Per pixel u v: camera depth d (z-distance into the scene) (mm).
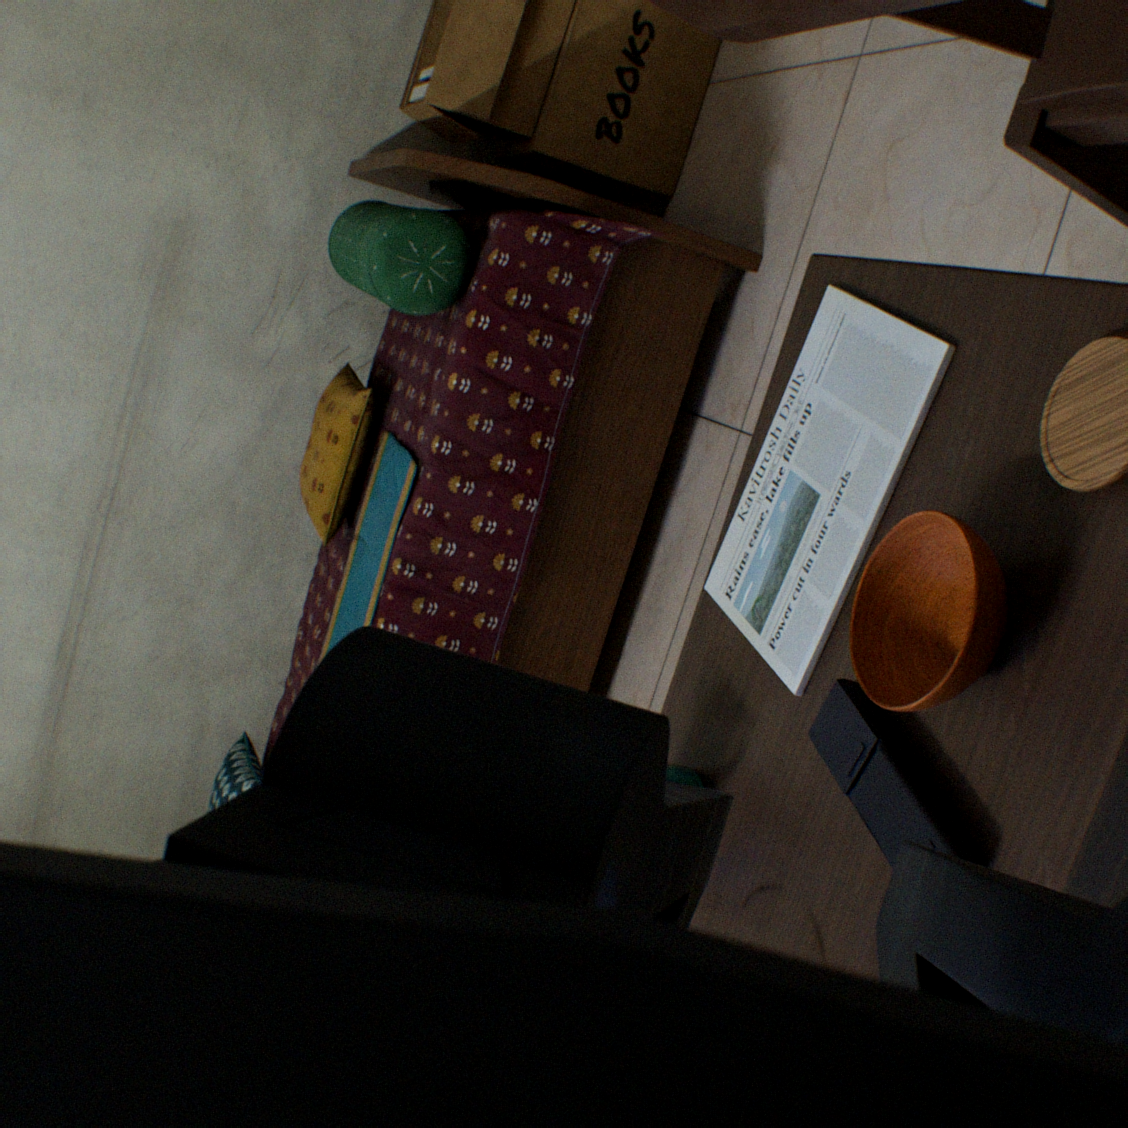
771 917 936
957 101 1715
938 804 780
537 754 75
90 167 2526
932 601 827
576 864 73
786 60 2225
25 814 2809
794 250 2051
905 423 911
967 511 838
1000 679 774
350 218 2363
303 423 2789
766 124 2243
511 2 2357
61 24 2438
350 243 2248
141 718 2838
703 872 139
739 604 1068
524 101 2440
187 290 2646
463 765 75
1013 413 816
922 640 826
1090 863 329
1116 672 689
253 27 2552
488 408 2068
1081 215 1437
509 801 74
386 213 2155
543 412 2090
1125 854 319
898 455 910
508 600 2148
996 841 744
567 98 2442
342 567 2463
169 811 2909
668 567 2211
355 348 2783
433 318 2258
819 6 643
